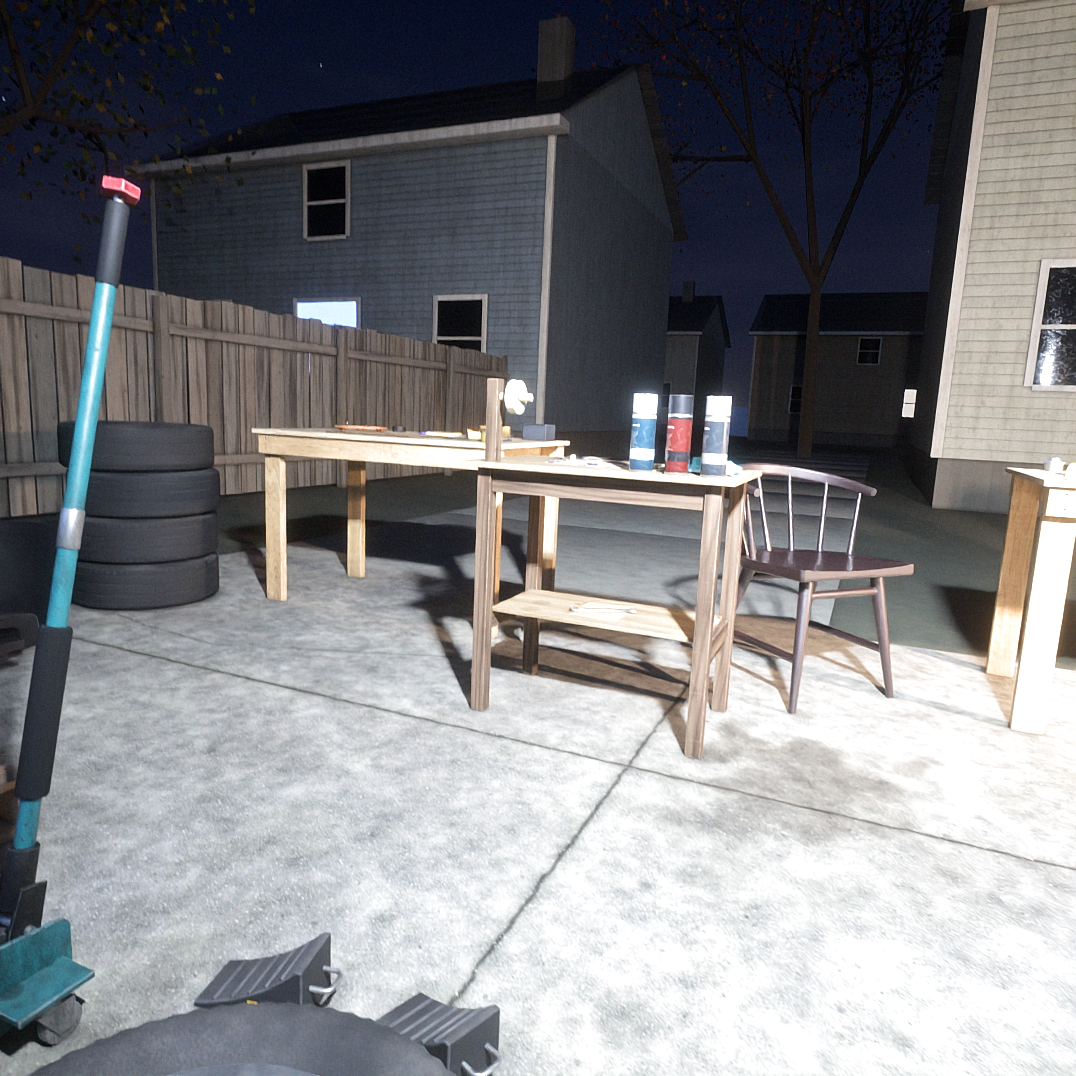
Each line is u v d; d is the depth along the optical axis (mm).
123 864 1527
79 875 1486
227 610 3389
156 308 6364
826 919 1455
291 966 1168
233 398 7340
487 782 1930
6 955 1069
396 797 1836
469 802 1828
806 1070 1113
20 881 1139
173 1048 864
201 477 3424
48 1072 823
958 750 2252
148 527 3279
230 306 7189
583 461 2425
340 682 2576
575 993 1241
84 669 2590
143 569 3289
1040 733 2397
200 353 6921
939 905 1513
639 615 2366
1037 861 1685
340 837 1656
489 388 2215
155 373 6465
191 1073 848
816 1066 1121
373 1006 1195
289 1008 927
